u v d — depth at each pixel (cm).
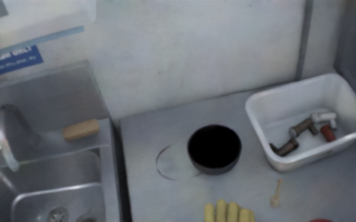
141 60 82.5
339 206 70.6
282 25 81.6
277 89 81.5
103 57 79.7
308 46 88.2
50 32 60.4
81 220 88.7
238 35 81.8
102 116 91.1
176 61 84.7
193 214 74.8
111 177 80.3
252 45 84.9
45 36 63.0
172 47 81.3
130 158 86.1
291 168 76.6
